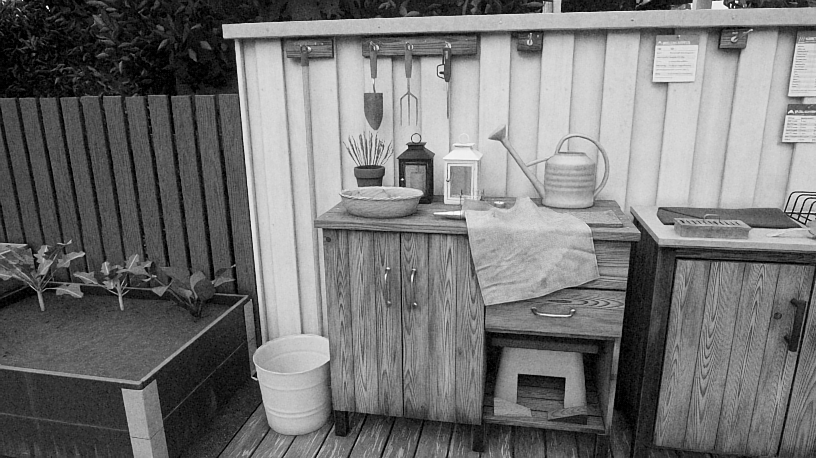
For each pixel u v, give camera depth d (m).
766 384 1.780
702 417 1.853
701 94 2.020
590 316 1.807
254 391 2.472
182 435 2.064
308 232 2.475
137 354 2.114
